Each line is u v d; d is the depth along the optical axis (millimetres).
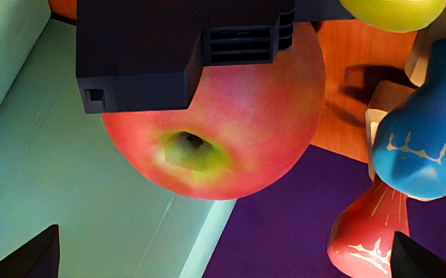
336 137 439
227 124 333
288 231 507
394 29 246
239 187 354
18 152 418
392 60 376
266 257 502
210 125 333
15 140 420
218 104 330
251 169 346
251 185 353
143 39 263
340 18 284
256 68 332
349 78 397
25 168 414
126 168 412
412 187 303
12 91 430
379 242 365
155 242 398
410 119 300
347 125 427
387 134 302
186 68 259
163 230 400
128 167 412
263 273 499
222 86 329
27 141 420
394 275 291
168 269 393
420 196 309
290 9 266
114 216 403
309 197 514
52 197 408
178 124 336
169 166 353
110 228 401
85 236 401
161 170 354
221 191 356
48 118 423
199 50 267
